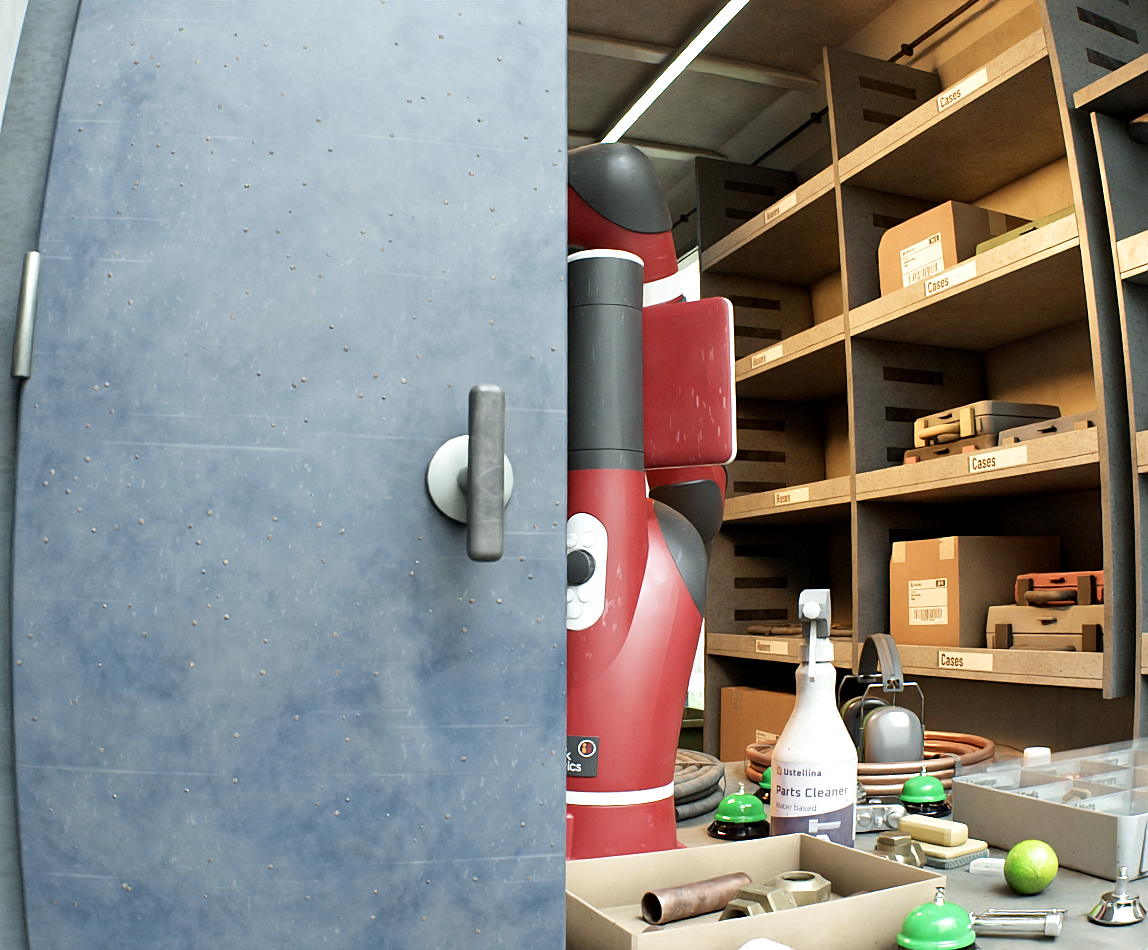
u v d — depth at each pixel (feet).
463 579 1.686
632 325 3.446
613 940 2.255
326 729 1.595
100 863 1.463
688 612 3.363
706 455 3.354
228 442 1.601
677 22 8.304
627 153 3.763
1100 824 2.794
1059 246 5.153
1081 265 5.342
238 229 1.641
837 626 8.104
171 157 1.619
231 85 1.661
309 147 1.690
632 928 2.670
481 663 1.679
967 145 6.489
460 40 1.790
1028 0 6.630
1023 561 6.314
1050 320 6.537
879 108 7.519
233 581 1.580
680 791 4.080
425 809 1.625
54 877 1.437
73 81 1.580
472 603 1.686
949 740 5.279
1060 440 5.150
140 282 1.585
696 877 2.965
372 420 1.672
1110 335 4.907
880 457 7.139
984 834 3.379
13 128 1.610
